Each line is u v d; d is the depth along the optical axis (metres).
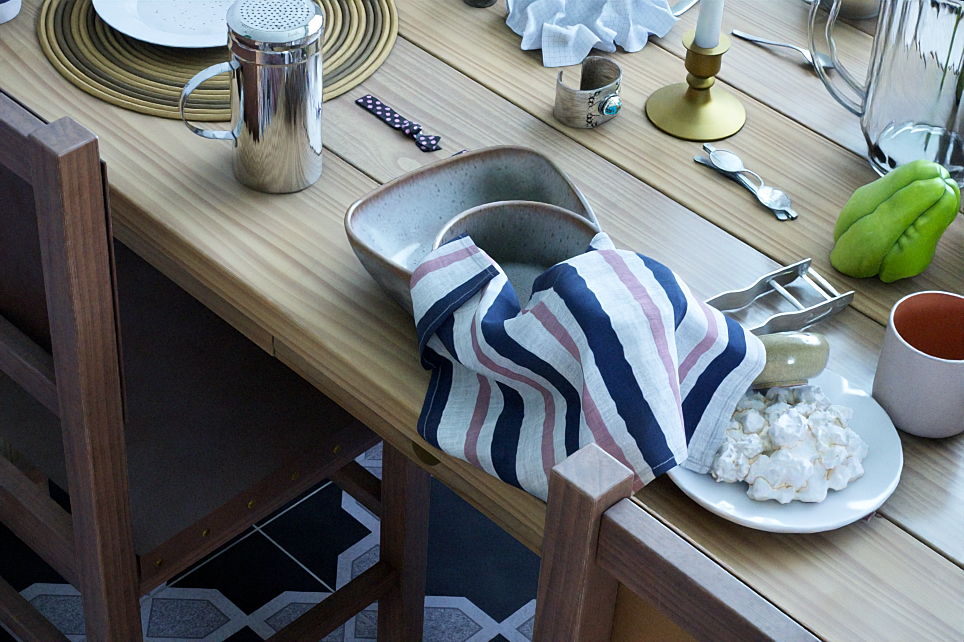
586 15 1.831
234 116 1.589
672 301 1.318
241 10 1.544
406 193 1.540
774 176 1.674
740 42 1.834
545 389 1.371
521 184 1.578
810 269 1.562
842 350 1.507
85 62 1.742
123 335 1.959
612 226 1.610
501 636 2.260
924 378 1.395
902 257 1.536
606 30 1.792
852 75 1.802
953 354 1.470
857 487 1.379
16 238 1.608
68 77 1.725
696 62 1.690
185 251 1.574
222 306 1.727
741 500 1.366
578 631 1.253
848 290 1.563
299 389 1.904
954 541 1.360
